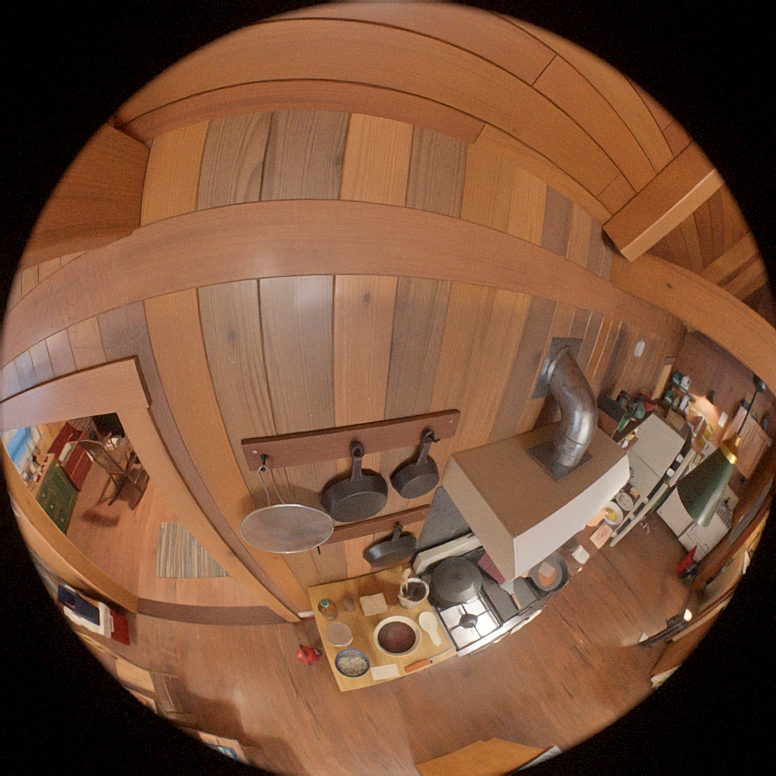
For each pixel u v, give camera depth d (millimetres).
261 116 220
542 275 583
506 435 943
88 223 98
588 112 187
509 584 1156
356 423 648
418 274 479
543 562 1257
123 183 133
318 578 1083
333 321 498
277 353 485
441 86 220
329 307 478
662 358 1739
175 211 261
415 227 424
